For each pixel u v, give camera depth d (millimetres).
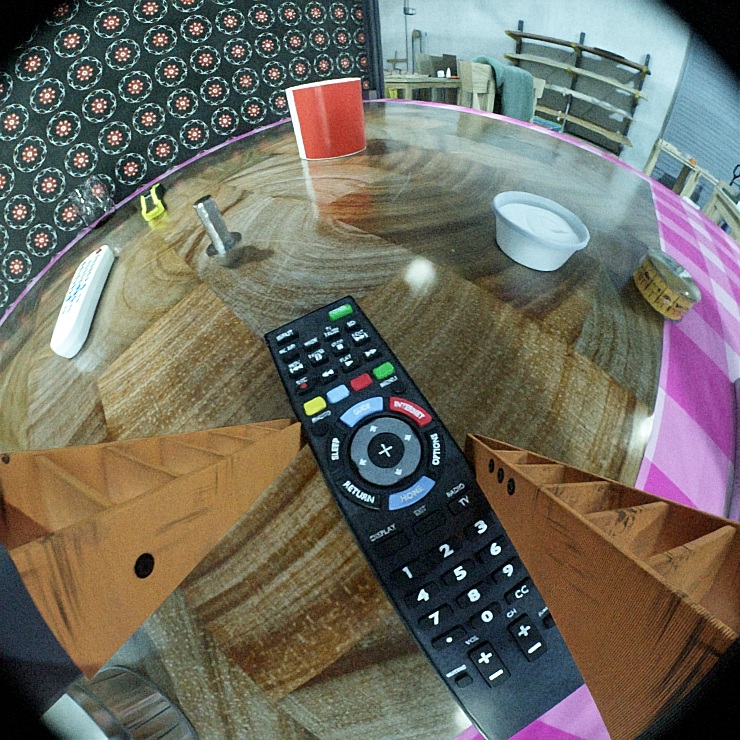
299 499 108
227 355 149
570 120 2417
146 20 159
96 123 264
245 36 328
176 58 278
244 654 72
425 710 56
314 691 64
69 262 303
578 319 142
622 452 99
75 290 187
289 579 91
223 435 72
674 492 82
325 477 93
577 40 1447
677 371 116
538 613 60
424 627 63
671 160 1759
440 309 152
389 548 77
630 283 157
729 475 73
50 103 152
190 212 273
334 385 111
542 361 130
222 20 261
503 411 119
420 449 94
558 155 324
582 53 1580
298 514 104
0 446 128
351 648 74
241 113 492
